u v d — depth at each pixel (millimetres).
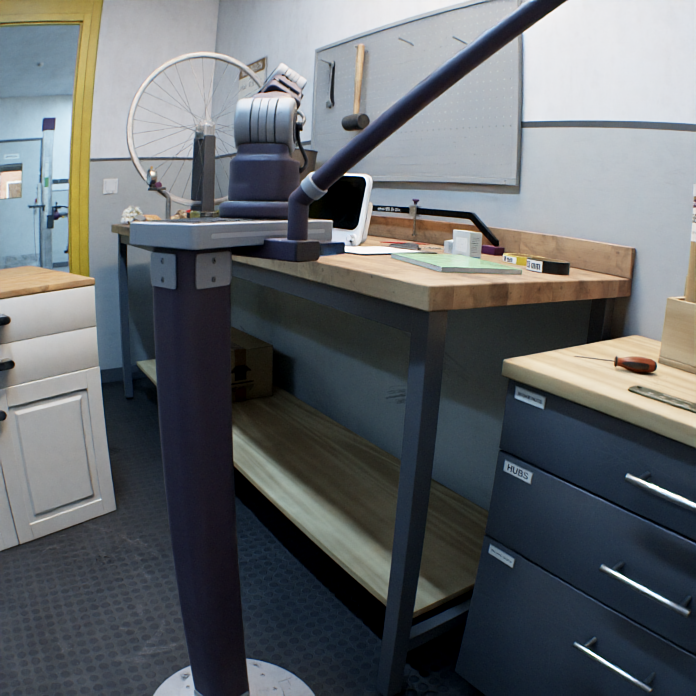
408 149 1693
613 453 751
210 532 791
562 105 1220
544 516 871
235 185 766
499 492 953
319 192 677
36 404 1531
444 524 1487
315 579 1545
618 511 748
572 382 794
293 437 2020
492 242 1421
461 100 1474
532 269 1096
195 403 731
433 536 1429
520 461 907
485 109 1409
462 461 1691
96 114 2672
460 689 1129
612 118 1112
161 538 1686
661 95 991
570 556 828
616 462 748
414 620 1379
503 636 965
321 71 2057
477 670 1032
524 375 868
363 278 943
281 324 2560
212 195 2106
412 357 910
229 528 821
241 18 2604
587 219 1226
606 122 1128
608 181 1158
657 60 974
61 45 5000
